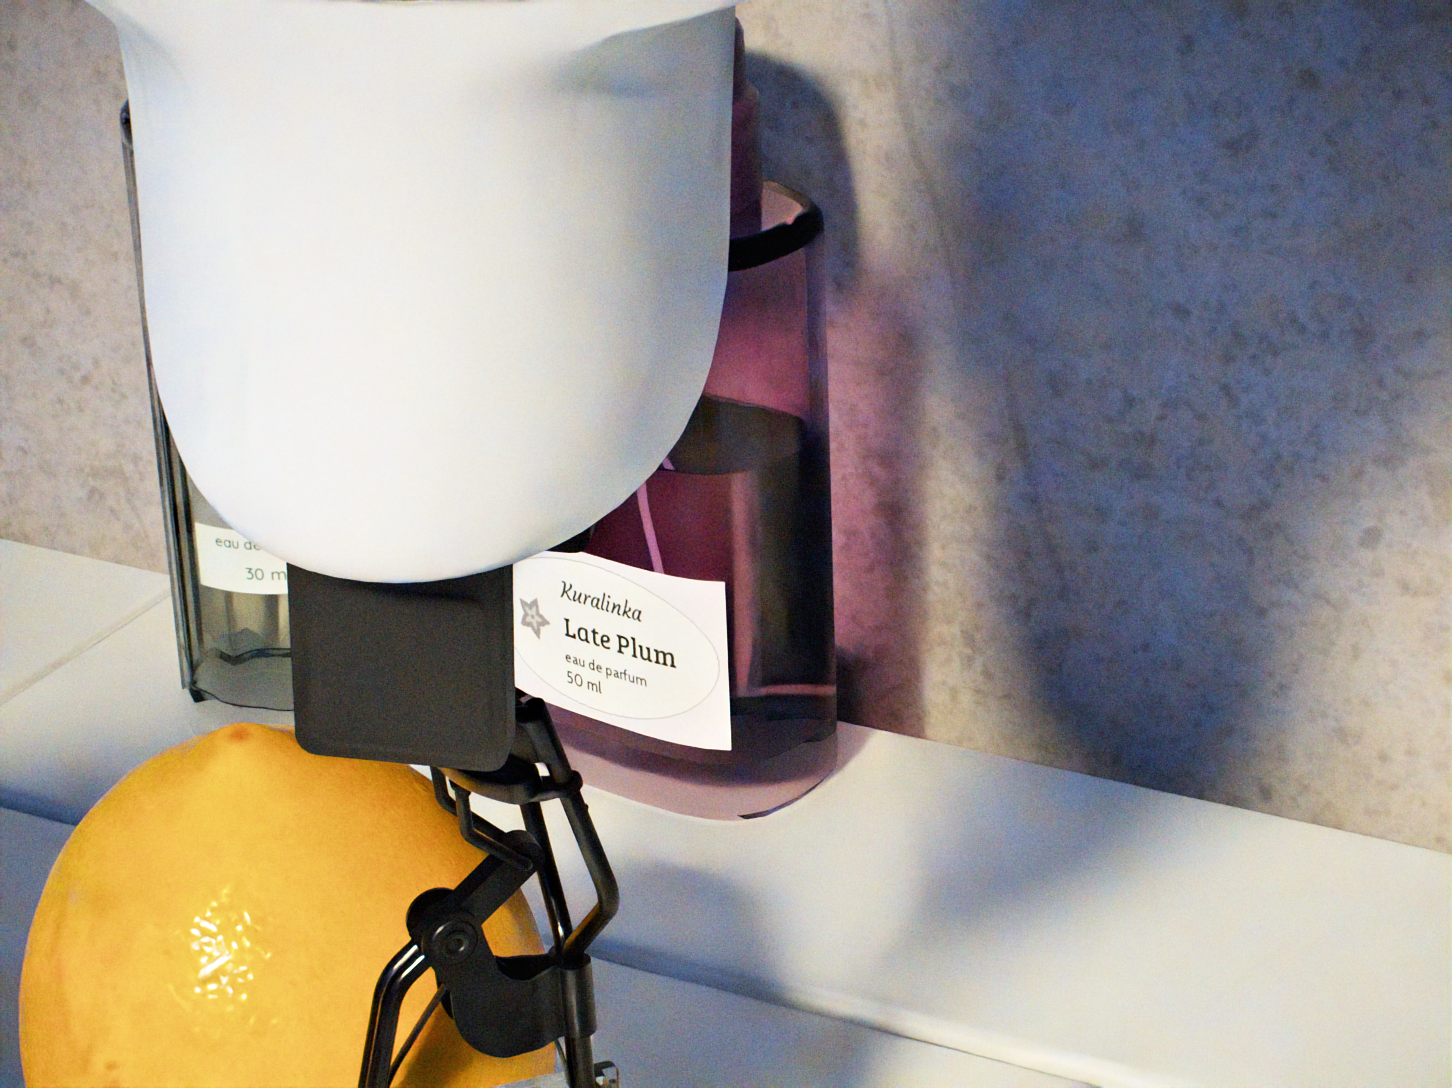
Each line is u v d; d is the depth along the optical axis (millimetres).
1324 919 537
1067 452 581
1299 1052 507
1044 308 573
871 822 566
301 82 312
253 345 328
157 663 619
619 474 346
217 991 412
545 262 326
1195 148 551
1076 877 550
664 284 341
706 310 353
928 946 534
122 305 659
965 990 523
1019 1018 516
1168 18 545
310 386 327
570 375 334
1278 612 575
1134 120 554
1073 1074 508
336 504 333
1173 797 570
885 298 586
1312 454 562
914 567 603
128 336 661
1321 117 540
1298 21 535
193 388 337
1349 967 526
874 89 572
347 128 314
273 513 337
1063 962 529
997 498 591
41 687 613
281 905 413
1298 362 557
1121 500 580
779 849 559
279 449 332
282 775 420
